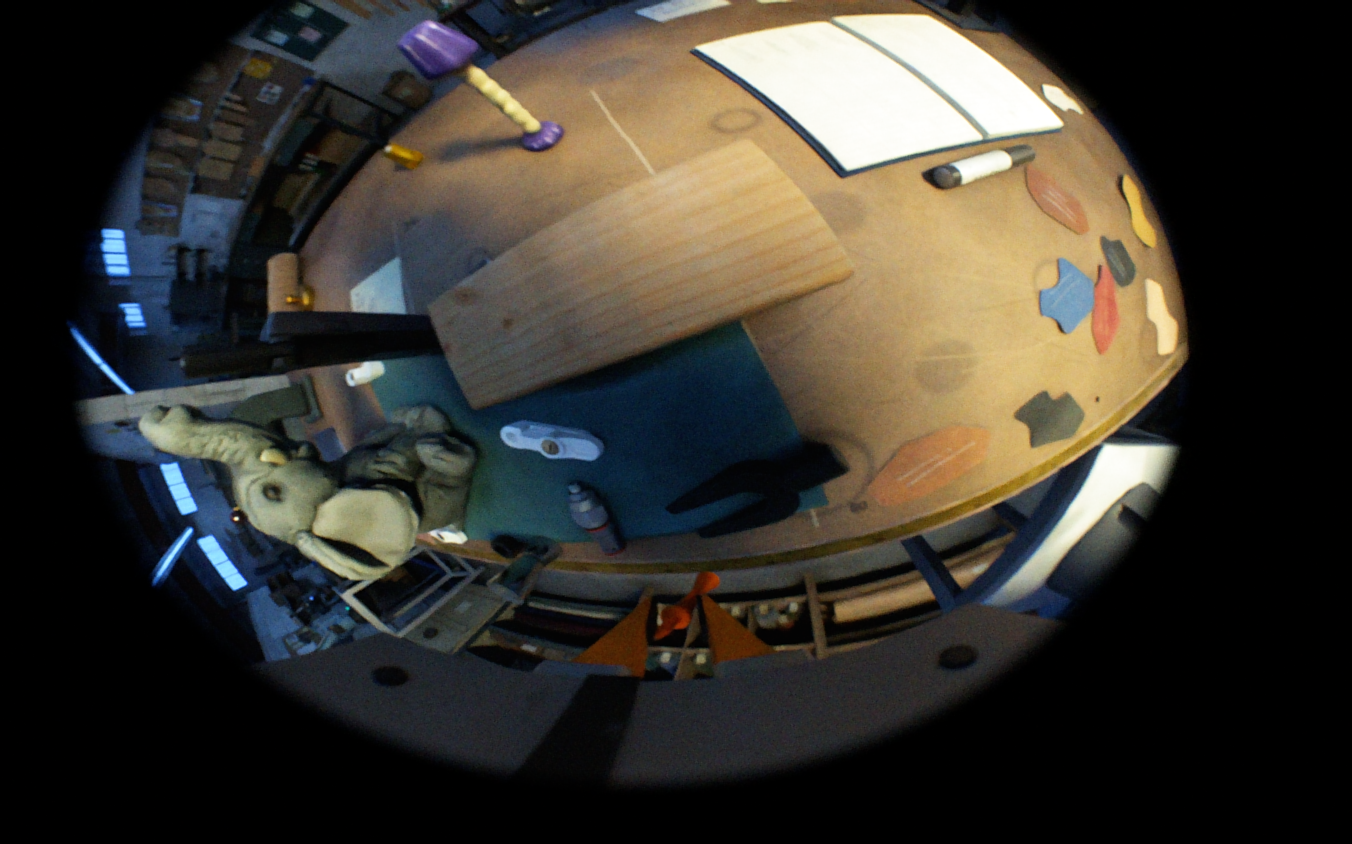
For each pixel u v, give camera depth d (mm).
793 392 183
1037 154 78
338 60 701
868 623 644
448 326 152
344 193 356
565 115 213
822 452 159
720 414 199
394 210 297
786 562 190
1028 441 117
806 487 158
